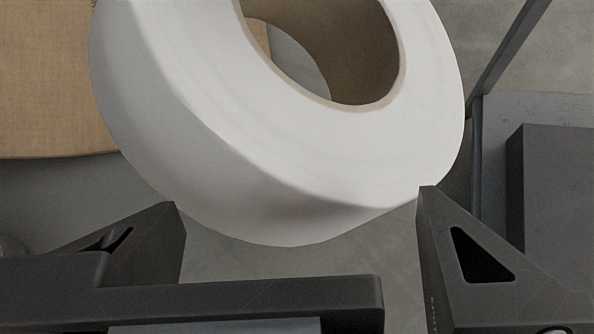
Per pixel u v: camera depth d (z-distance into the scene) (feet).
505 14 4.375
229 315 0.300
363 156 0.580
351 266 0.939
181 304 0.307
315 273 0.940
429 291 0.457
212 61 0.515
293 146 0.525
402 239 0.947
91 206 1.011
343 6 0.763
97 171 1.033
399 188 0.591
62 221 1.006
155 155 0.560
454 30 4.366
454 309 0.376
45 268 0.336
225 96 0.503
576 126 3.528
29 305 0.316
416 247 0.941
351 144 0.576
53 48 1.072
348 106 0.600
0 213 1.021
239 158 0.493
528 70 4.206
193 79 0.490
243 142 0.494
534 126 3.206
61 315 0.309
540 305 0.372
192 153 0.520
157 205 0.480
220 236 0.974
